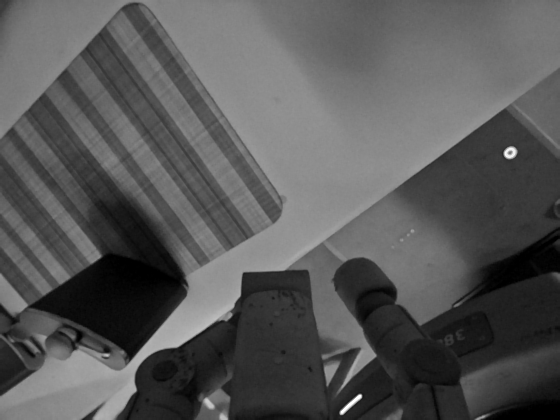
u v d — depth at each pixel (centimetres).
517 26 24.0
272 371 8.3
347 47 26.7
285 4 26.6
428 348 14.1
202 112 30.6
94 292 31.6
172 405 12.4
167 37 29.2
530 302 28.4
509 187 73.2
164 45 29.4
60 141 34.6
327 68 27.5
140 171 33.8
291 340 9.2
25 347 44.1
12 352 43.5
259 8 27.1
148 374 13.3
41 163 36.0
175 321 39.1
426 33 25.3
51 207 37.5
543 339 24.9
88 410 47.7
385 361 14.9
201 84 29.9
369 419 30.7
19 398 50.1
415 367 13.5
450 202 76.7
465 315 31.3
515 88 25.2
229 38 28.3
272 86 28.8
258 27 27.6
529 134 69.3
